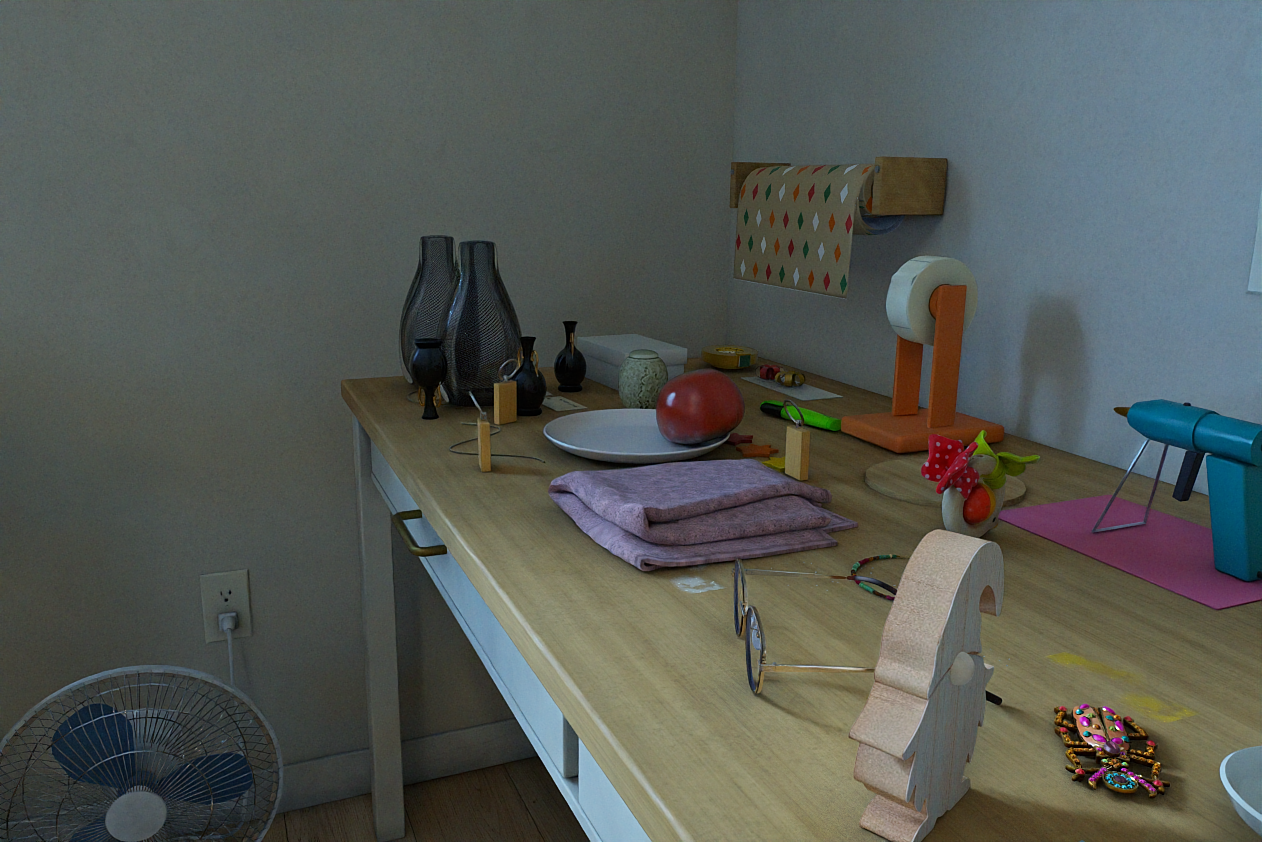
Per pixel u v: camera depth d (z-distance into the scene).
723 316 1.788
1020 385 1.155
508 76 1.545
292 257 1.476
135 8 1.330
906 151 1.307
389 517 1.464
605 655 0.602
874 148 1.367
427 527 1.076
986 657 0.606
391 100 1.484
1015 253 1.146
